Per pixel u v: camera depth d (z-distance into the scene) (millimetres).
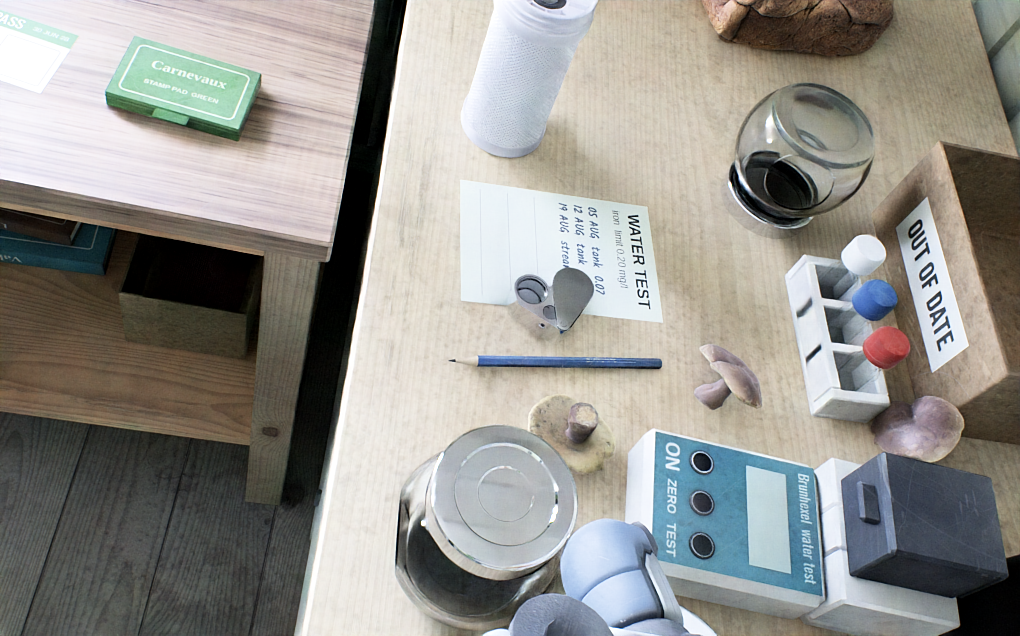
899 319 738
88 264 1284
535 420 593
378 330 615
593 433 603
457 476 476
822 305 689
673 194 750
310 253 819
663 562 542
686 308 694
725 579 548
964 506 544
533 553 465
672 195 750
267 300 958
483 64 675
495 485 480
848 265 674
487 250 672
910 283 731
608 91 792
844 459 661
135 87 819
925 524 531
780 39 855
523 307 628
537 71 653
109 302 1290
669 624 160
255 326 1328
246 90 849
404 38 761
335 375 1564
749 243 744
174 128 827
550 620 138
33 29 841
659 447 579
